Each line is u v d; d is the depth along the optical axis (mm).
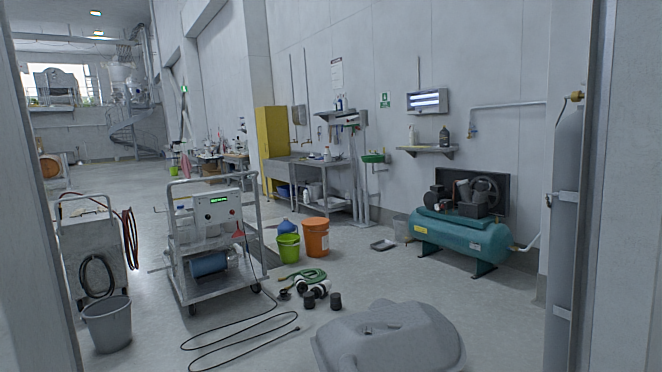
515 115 2867
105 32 20735
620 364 1243
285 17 6004
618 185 1168
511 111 2890
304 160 5066
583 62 2022
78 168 16526
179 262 2401
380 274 3095
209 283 2706
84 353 2228
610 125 1161
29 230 315
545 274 2400
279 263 3493
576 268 1330
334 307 2528
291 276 3169
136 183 10018
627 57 1097
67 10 17083
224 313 2604
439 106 3358
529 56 2703
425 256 3433
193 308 2562
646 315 1157
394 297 2680
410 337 1635
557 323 1571
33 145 398
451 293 2687
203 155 9104
